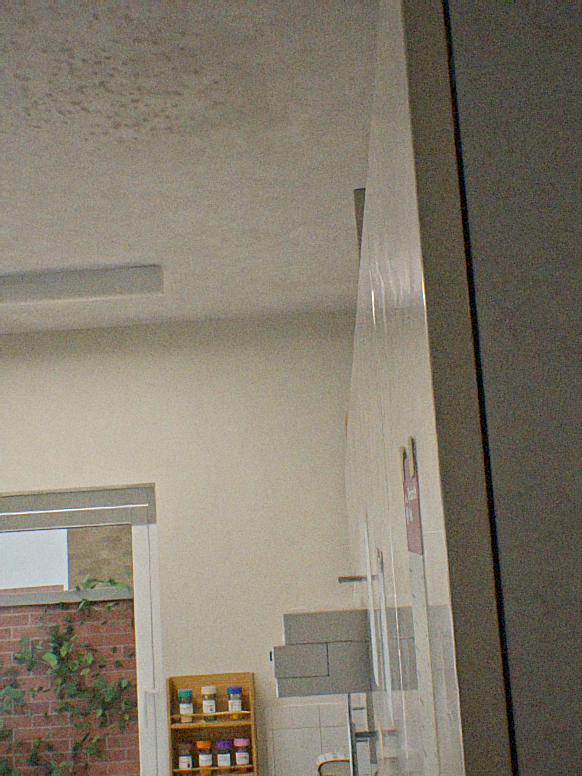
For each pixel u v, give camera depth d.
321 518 3.471
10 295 2.922
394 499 0.723
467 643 0.403
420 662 0.572
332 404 3.529
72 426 3.550
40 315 3.386
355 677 1.720
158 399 3.553
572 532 0.407
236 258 2.899
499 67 0.438
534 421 0.414
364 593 1.755
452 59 0.443
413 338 0.488
